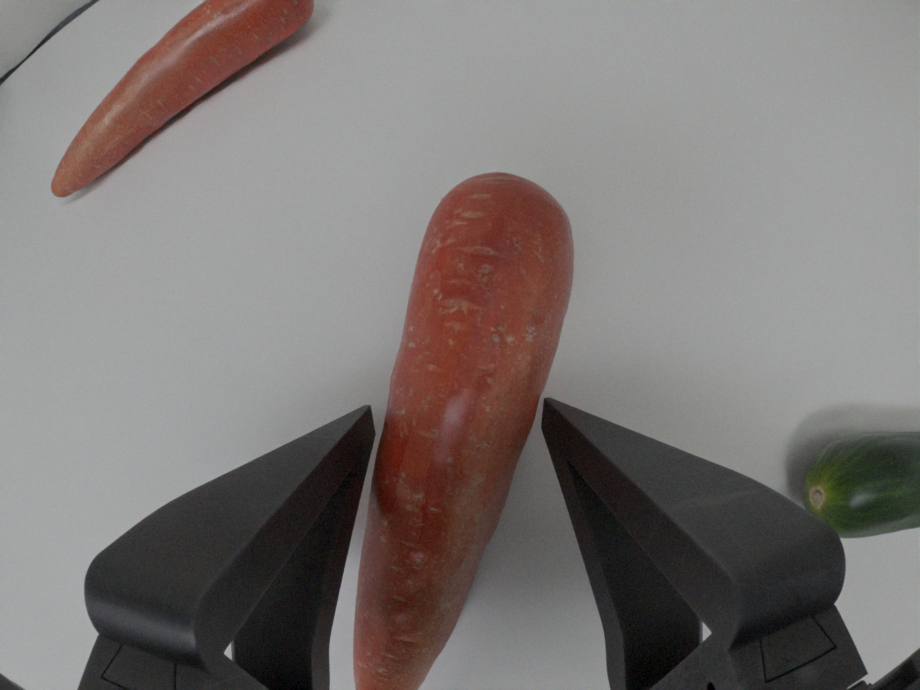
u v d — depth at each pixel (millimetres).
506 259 87
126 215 146
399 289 132
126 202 147
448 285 89
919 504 76
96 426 132
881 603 99
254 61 154
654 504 55
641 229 130
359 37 151
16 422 136
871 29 145
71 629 118
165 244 141
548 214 92
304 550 78
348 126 143
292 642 63
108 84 165
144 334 136
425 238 100
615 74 141
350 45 151
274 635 63
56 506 128
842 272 123
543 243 90
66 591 121
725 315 124
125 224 145
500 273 87
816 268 124
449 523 86
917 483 74
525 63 143
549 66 142
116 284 141
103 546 124
